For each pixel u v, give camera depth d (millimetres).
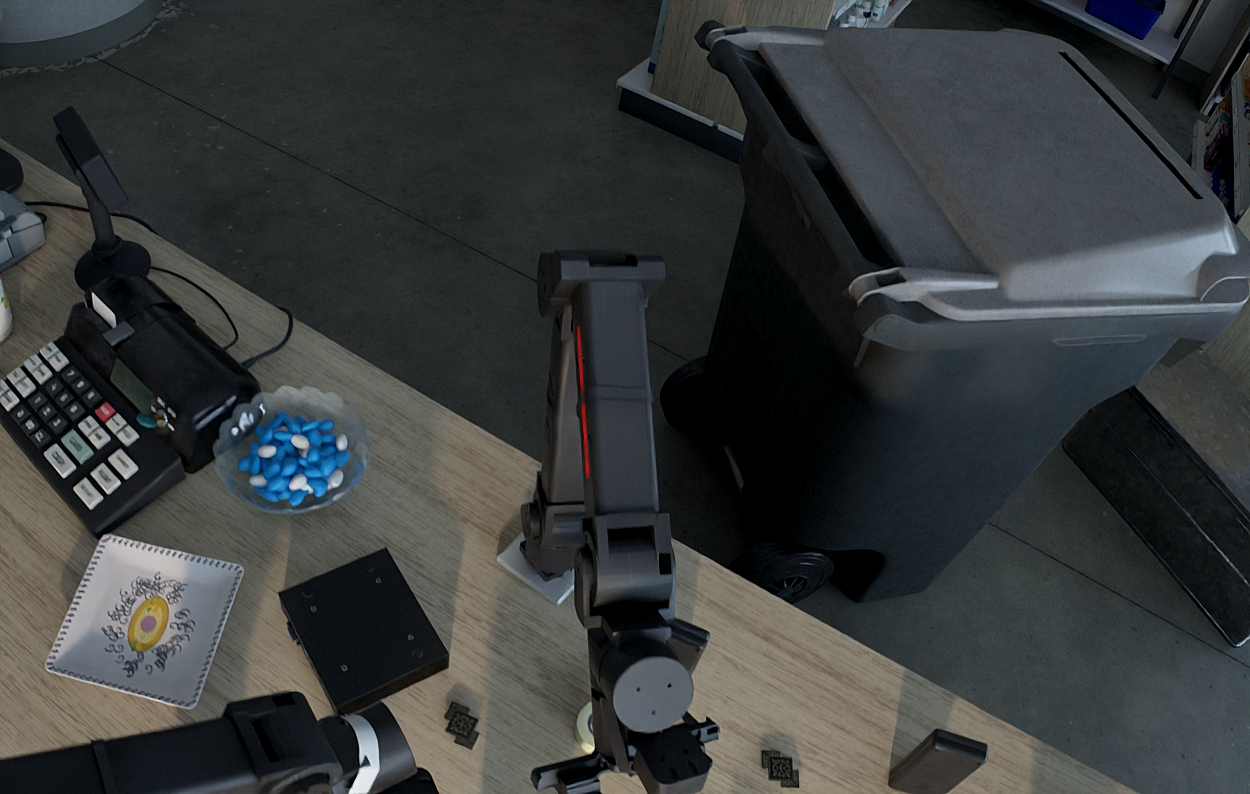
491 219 2952
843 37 1770
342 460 1064
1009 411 1678
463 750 927
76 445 1023
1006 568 2415
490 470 1158
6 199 1217
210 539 1024
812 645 1077
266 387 1177
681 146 3403
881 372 1511
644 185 3206
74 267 1250
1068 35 4968
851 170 1516
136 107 3055
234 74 3267
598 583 724
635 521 737
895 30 1803
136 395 1057
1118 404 2526
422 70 3460
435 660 946
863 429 1671
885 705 1040
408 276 2725
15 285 1208
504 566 1071
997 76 1721
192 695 882
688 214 3142
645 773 703
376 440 1155
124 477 1010
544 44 3732
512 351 2605
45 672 881
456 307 2677
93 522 978
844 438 1711
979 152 1551
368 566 998
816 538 1948
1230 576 2326
